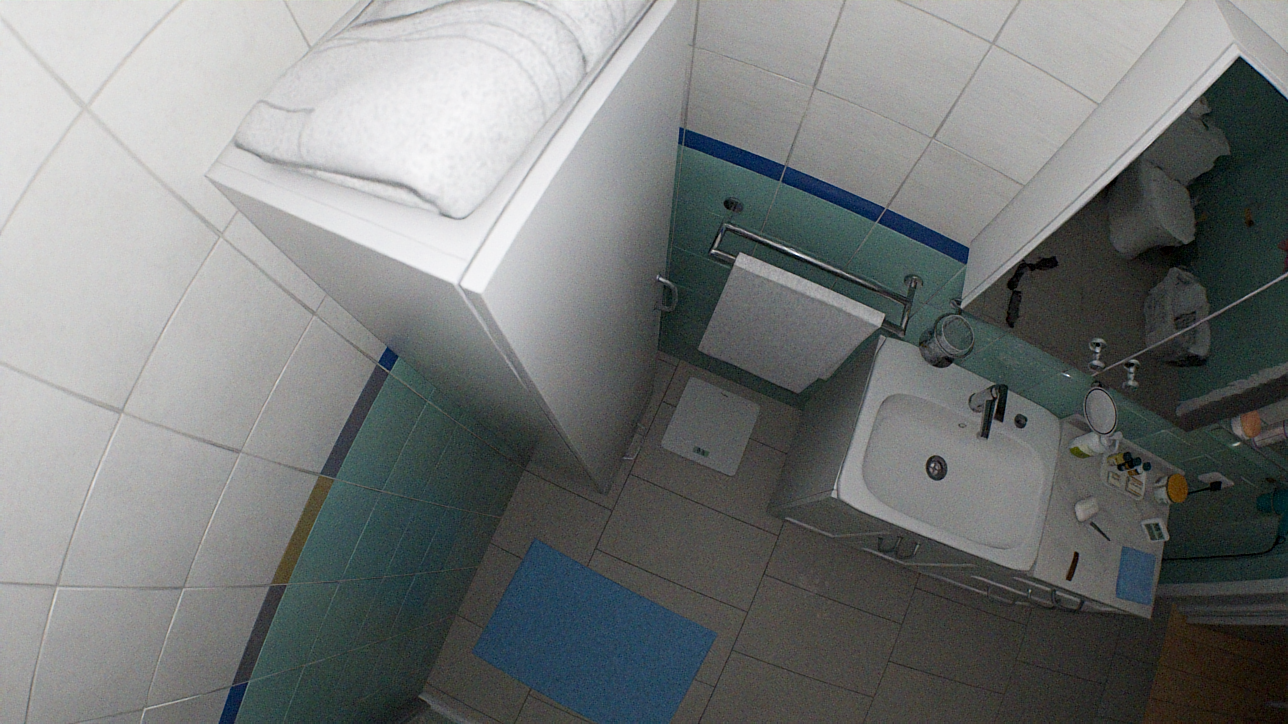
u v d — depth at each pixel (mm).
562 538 1931
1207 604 1611
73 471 332
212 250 439
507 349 474
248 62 383
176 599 500
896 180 870
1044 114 608
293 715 854
